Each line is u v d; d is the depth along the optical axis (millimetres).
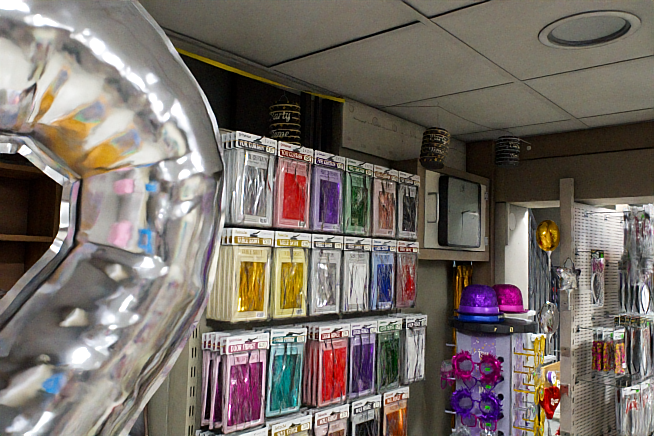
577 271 2361
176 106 402
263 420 1459
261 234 1459
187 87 415
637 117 2242
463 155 2761
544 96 1996
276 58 1703
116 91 368
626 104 2068
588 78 1794
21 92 334
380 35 1489
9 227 2154
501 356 2048
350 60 1691
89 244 386
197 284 420
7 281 2144
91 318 362
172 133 399
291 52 1649
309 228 1635
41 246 2093
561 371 2418
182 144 407
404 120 2356
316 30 1484
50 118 358
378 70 1773
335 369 1675
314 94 1905
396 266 1980
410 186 2027
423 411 2440
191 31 1511
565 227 2448
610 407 2676
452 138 2678
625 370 2389
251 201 1430
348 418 1767
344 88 1971
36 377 337
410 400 2362
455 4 1310
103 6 361
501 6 1306
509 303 2182
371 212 1872
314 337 1649
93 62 354
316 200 1633
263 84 3154
